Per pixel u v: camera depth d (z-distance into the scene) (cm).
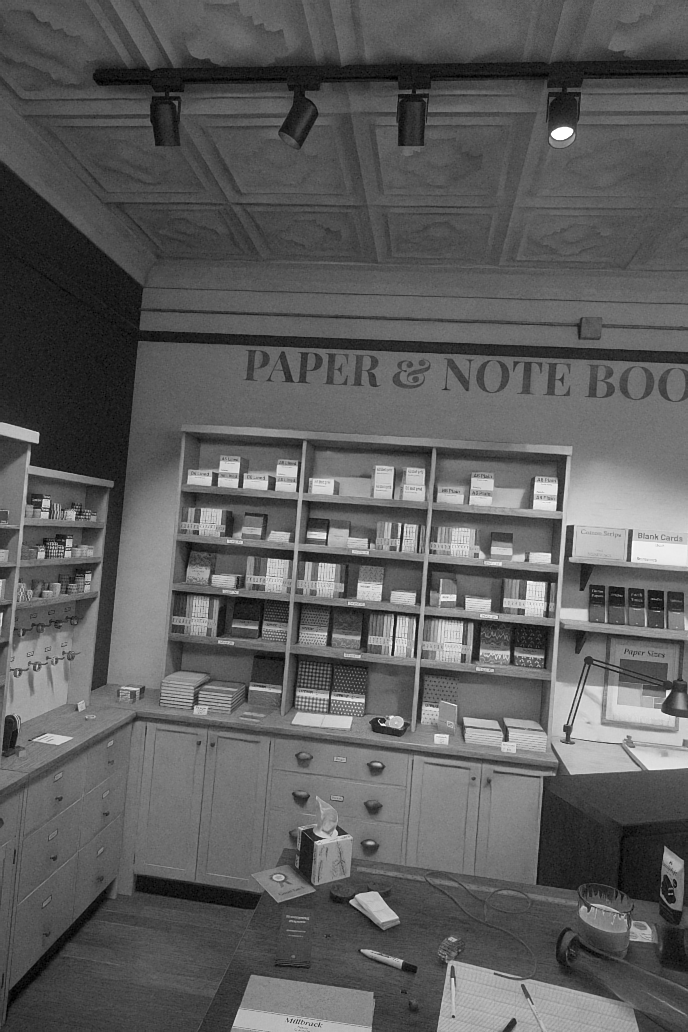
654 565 305.6
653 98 205.9
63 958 267.4
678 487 331.3
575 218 283.8
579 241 303.3
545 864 220.5
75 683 318.9
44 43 201.9
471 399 346.8
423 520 344.6
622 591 327.6
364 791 302.9
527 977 138.3
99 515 321.0
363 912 157.4
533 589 316.5
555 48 187.3
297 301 361.5
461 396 347.5
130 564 367.7
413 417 350.4
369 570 338.4
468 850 295.7
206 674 345.8
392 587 345.2
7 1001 239.9
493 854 294.8
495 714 335.6
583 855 203.9
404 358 352.4
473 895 170.1
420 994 131.7
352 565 348.5
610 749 315.2
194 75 207.0
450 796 298.4
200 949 279.9
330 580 329.7
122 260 343.4
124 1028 233.4
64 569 308.7
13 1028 229.4
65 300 299.2
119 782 306.9
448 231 304.8
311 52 197.4
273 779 308.7
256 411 361.9
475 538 321.1
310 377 358.7
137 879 320.4
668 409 333.5
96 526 312.9
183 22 190.5
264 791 309.0
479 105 214.9
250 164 261.3
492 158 244.6
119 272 346.0
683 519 330.3
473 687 337.6
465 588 340.3
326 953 142.2
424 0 174.9
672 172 243.6
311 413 357.8
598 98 208.1
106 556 355.2
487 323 347.4
